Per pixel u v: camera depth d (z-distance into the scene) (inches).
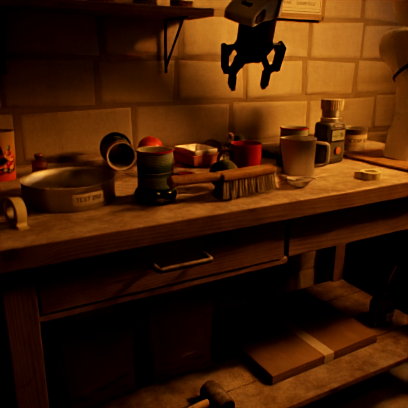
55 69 53.44
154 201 39.98
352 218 48.38
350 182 48.07
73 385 49.46
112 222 36.04
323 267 83.59
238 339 61.57
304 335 62.59
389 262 92.13
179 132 62.99
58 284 34.84
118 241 34.71
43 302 34.66
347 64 73.71
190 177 39.04
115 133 54.32
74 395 49.87
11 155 47.51
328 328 64.31
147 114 60.18
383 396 66.98
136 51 57.29
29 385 35.66
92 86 55.96
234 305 75.87
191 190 44.87
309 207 42.97
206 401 50.15
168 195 40.28
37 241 32.25
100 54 55.48
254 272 76.07
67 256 33.13
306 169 49.89
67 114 55.43
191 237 37.71
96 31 54.57
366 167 54.76
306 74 70.56
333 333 63.13
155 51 58.44
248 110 67.17
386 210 50.60
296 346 60.17
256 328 64.14
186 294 55.05
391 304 66.67
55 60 53.30
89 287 36.11
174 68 60.34
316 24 68.85
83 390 49.70
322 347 60.00
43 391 36.36
